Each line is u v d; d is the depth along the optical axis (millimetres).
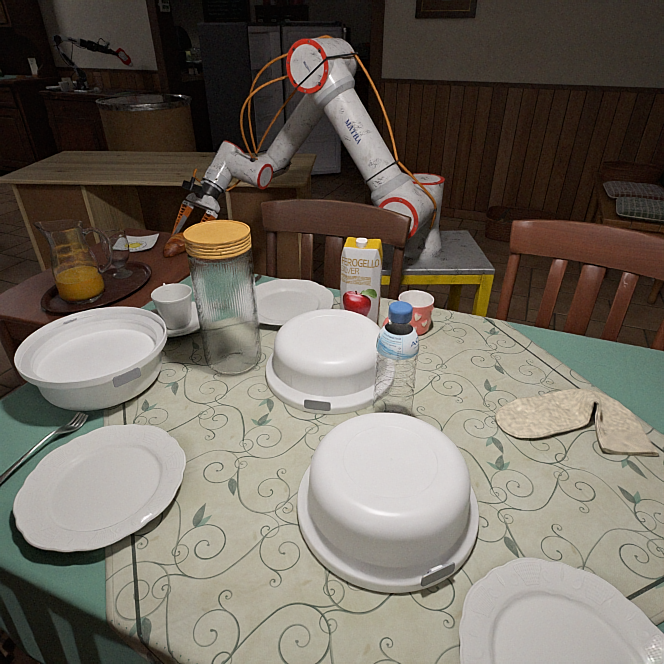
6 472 662
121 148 2985
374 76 3532
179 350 932
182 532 595
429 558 534
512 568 535
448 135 3544
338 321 864
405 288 2783
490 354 922
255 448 714
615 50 2946
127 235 1587
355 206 1214
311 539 569
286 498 638
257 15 6202
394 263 1221
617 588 536
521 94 3242
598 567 557
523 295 2711
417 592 532
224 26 3768
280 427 752
